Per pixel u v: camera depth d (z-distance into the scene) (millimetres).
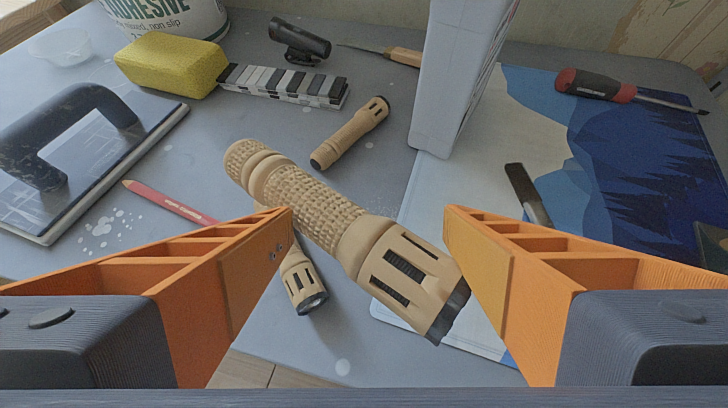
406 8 539
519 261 61
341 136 346
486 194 327
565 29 502
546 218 293
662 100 393
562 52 489
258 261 85
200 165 357
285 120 401
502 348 241
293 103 421
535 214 296
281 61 480
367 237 105
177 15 442
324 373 234
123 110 358
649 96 420
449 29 230
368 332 250
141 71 403
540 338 54
